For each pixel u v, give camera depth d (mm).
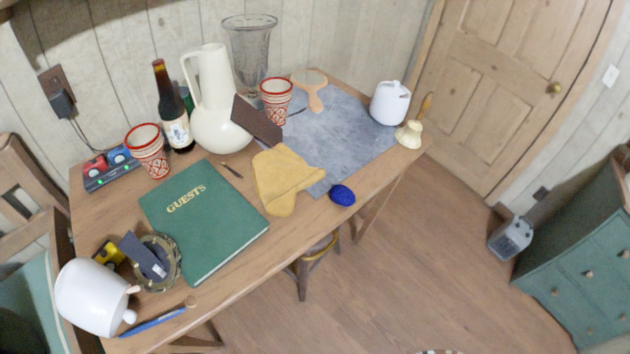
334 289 1044
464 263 1158
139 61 482
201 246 370
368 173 545
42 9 223
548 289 829
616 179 532
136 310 290
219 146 487
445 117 1482
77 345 234
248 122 477
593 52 559
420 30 1307
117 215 399
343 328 920
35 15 217
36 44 256
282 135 579
